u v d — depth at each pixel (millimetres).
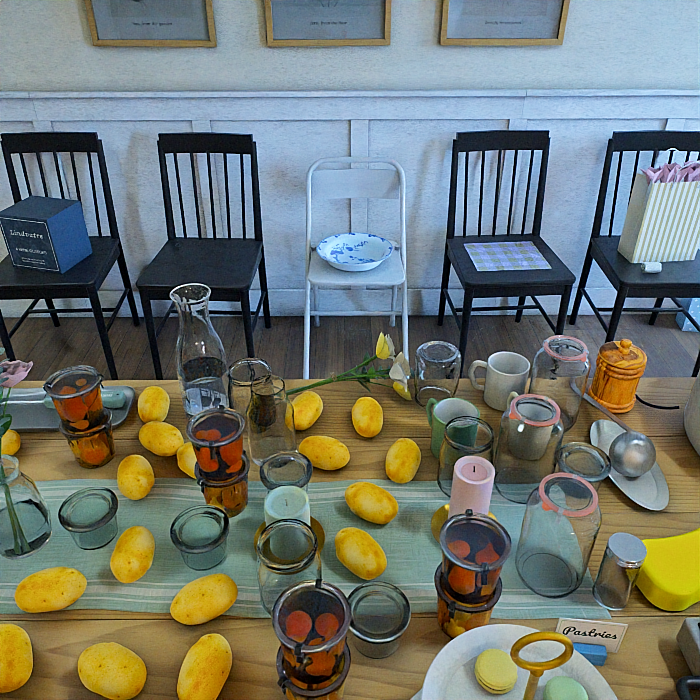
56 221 2366
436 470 1146
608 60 2461
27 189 2623
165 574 963
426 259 2919
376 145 2631
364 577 933
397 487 1109
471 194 2750
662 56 2454
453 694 658
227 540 1016
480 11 2356
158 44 2397
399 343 2866
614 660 850
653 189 2341
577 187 2735
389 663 847
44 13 2360
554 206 2782
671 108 2545
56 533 1028
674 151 2641
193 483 1118
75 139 2540
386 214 2798
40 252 2407
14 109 2533
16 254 2445
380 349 1249
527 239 2696
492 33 2396
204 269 2469
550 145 2636
